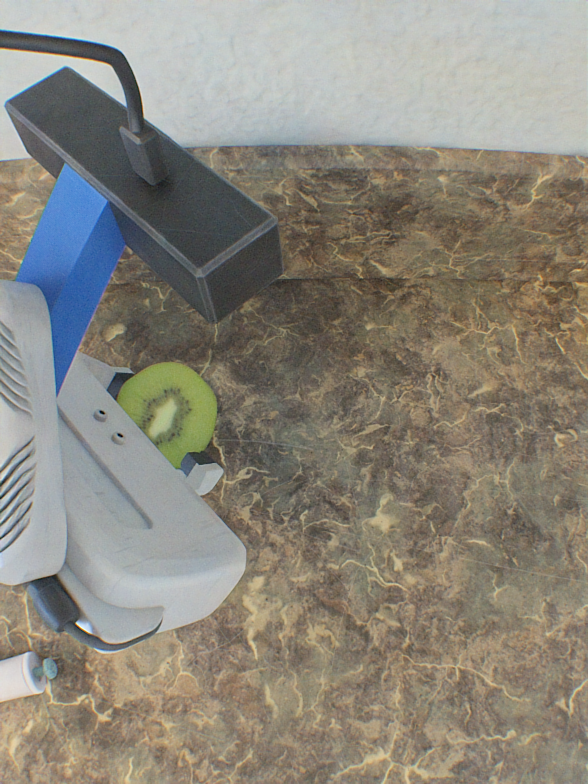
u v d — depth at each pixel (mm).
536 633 309
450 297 402
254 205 179
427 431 359
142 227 179
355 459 351
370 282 406
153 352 380
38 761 277
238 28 264
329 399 367
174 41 268
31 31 257
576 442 357
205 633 308
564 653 304
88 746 282
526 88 293
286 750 283
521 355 383
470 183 329
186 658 302
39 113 206
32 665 284
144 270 388
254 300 398
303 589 319
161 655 303
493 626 310
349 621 312
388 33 267
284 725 289
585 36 265
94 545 205
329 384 372
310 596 317
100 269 207
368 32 267
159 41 268
